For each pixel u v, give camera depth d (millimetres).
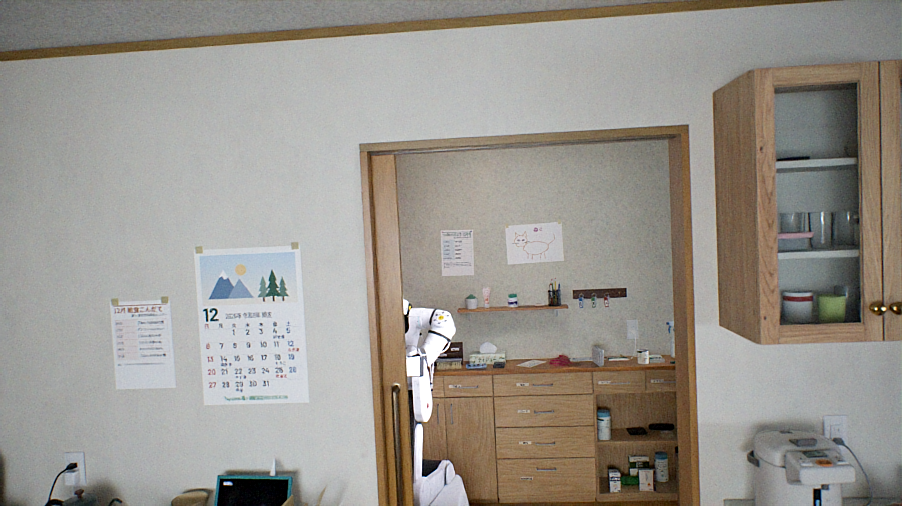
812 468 1631
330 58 2033
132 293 2126
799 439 1728
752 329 1708
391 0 1805
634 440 3860
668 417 4061
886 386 1948
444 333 2961
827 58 1914
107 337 2141
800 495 1694
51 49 2093
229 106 2067
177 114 2083
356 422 2087
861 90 1609
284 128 2057
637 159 4005
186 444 2138
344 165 2047
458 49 2000
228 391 2115
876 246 1625
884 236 1622
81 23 1873
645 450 4083
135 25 1914
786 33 1919
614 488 3873
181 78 2076
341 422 2091
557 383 3831
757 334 1679
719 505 2006
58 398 2166
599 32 1963
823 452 1696
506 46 1987
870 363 1948
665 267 4025
